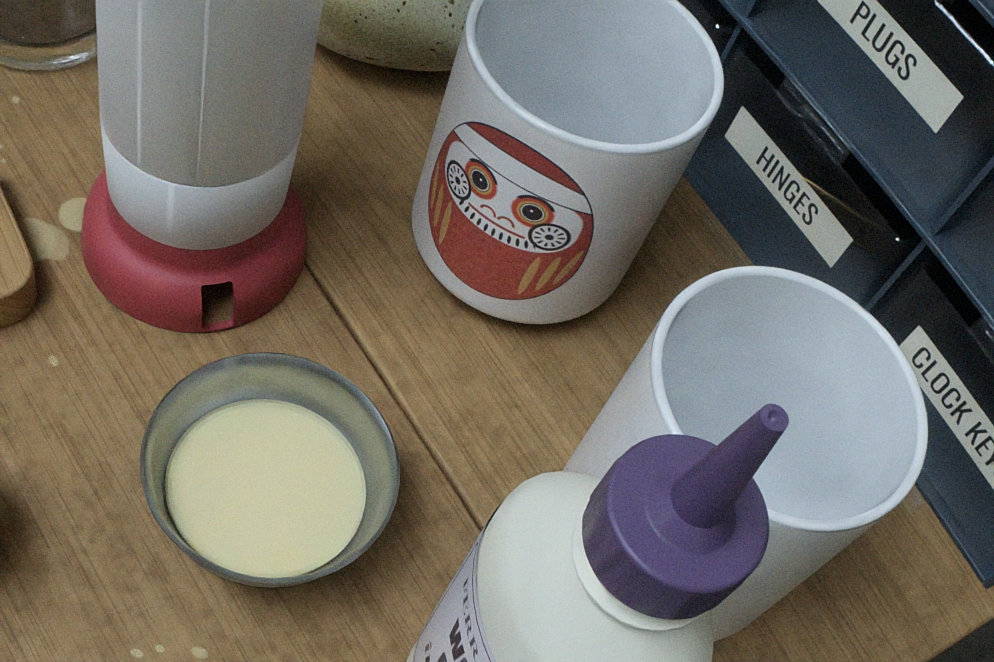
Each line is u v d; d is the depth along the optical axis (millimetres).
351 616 379
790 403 344
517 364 408
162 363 406
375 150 435
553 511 260
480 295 394
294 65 316
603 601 240
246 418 379
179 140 333
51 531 387
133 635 377
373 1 403
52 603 379
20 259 397
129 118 335
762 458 196
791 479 358
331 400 374
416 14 406
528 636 260
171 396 364
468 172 355
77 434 397
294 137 350
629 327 414
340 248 421
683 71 346
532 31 365
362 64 448
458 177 361
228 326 408
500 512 277
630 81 369
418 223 401
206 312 412
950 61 357
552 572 253
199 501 370
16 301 399
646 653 246
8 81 443
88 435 397
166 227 373
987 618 383
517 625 263
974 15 349
